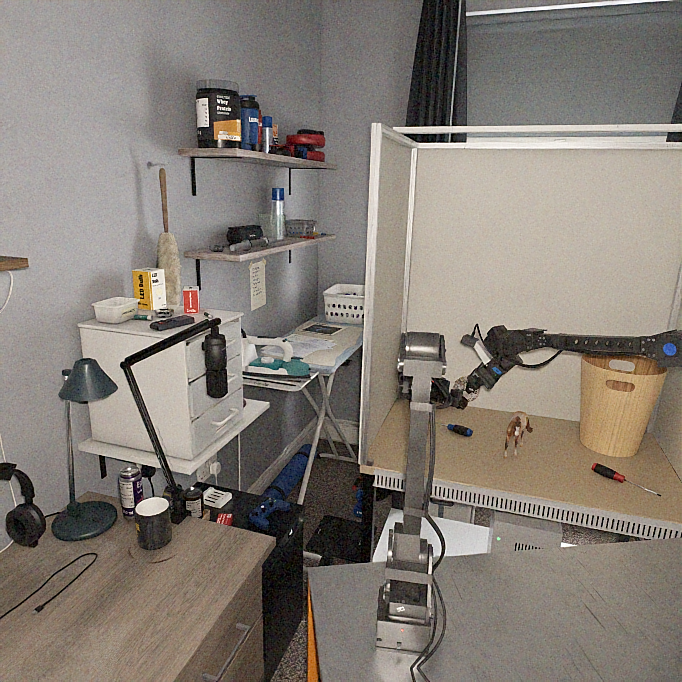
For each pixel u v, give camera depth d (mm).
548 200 1813
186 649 960
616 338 1216
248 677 1237
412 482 952
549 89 2518
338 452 3213
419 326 2072
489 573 1158
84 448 1448
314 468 3022
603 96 2455
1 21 1114
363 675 908
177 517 1331
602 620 1038
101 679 898
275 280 2562
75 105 1319
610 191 1749
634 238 1763
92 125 1378
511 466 1640
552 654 958
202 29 1781
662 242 1741
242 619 1167
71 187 1336
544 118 2556
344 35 2722
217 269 2044
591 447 1757
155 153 1625
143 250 1623
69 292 1368
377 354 1702
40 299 1285
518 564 1189
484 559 1202
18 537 1125
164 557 1196
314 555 2245
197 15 1747
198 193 1866
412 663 933
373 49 2695
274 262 2528
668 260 1749
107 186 1452
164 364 1319
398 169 1705
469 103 2646
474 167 1858
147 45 1539
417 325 2073
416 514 950
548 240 1846
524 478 1573
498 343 1475
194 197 1846
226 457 2287
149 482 1784
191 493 1664
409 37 2626
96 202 1421
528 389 2005
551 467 1640
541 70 2510
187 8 1694
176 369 1311
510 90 2572
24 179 1207
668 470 1639
